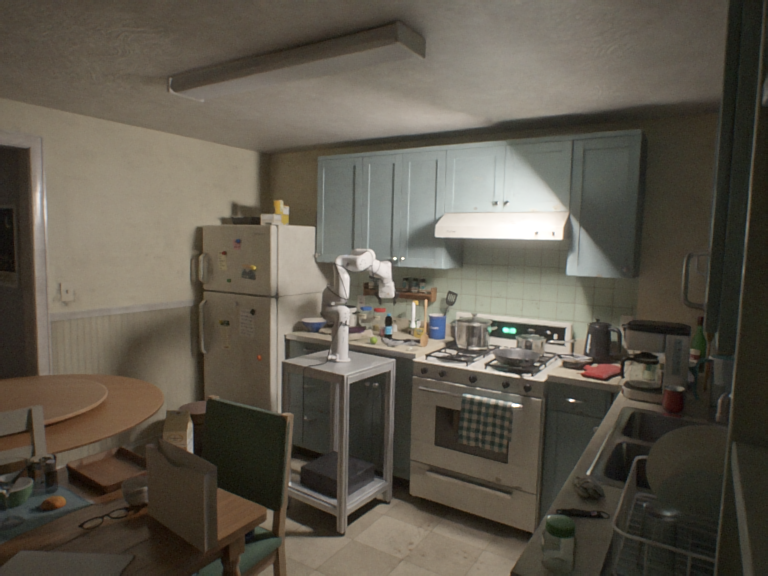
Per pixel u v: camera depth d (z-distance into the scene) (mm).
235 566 1511
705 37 1724
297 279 3658
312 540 2660
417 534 2739
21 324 3232
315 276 3824
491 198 3046
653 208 2867
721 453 1059
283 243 3512
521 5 1535
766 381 423
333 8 1586
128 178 3342
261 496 1894
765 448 421
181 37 1842
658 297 2883
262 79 2101
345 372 2663
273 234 3425
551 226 2744
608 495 1343
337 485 2689
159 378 3639
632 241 2647
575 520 1217
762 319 422
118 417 2251
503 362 2746
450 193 3177
